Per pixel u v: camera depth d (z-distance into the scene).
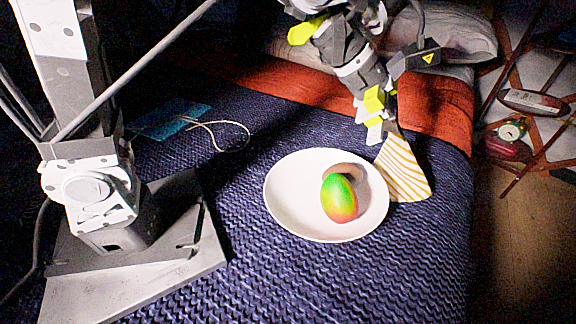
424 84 0.858
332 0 0.255
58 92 0.212
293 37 0.299
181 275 0.342
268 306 0.325
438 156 0.546
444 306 0.336
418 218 0.424
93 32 0.234
